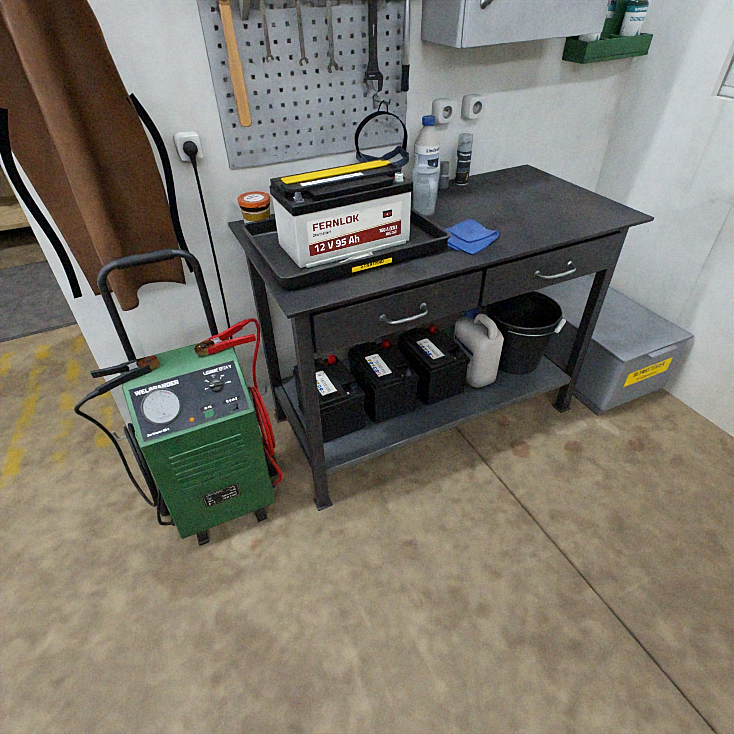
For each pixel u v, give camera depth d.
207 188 1.514
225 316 1.790
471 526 1.690
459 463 1.900
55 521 1.739
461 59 1.629
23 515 1.761
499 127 1.836
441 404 1.881
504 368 2.006
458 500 1.771
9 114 1.206
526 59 1.730
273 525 1.706
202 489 1.491
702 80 1.726
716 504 1.747
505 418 2.082
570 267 1.545
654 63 1.854
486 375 1.910
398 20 1.465
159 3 1.227
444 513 1.731
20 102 1.203
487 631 1.429
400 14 1.460
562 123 1.950
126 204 1.418
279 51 1.378
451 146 1.794
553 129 1.948
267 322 1.784
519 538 1.653
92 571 1.594
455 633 1.426
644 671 1.350
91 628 1.460
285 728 1.262
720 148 1.733
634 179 2.049
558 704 1.293
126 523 1.725
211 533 1.688
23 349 2.517
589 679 1.335
